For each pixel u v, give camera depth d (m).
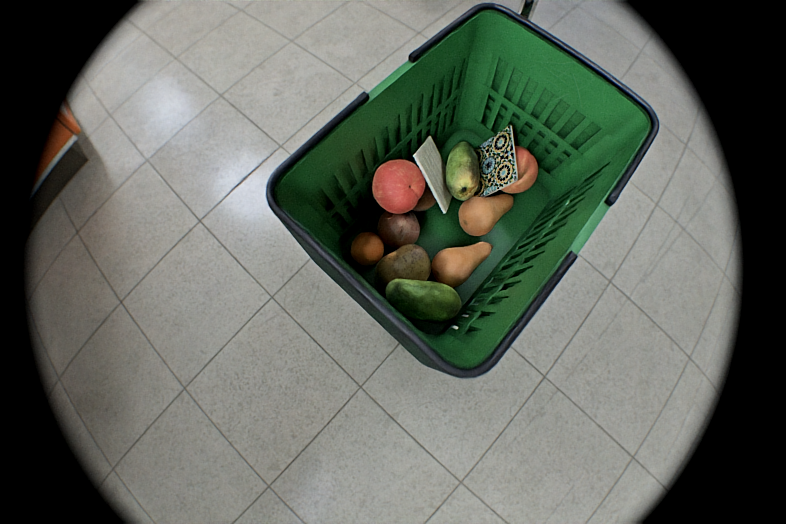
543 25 0.977
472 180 0.507
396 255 0.502
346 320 0.737
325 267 0.406
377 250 0.521
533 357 0.708
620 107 0.401
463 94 0.556
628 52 0.953
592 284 0.747
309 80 0.921
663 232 0.779
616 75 0.920
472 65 0.508
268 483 0.649
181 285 0.766
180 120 0.898
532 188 0.599
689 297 0.732
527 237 0.539
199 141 0.875
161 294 0.761
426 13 0.992
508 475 0.645
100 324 0.743
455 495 0.637
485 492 0.637
